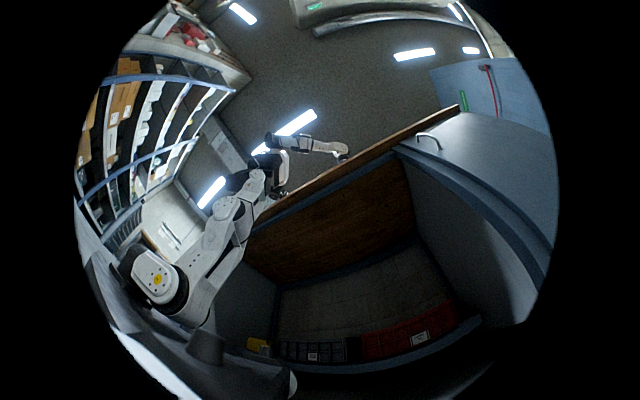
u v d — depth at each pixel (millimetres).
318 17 1026
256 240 848
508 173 92
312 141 859
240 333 543
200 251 283
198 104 923
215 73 1009
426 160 345
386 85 1823
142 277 102
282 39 1394
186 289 170
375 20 948
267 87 1903
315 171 2689
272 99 2023
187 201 2799
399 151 488
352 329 576
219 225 346
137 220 956
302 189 666
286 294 1069
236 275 842
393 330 300
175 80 406
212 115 1847
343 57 1614
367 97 1980
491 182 129
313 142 859
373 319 569
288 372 154
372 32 1229
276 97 2008
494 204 113
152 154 772
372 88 1885
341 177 634
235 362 103
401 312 510
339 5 738
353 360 306
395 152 526
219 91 1154
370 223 765
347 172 622
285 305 966
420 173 456
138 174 915
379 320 544
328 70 1764
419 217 670
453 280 367
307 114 1846
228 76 1270
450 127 352
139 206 907
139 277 95
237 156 2241
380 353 238
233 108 2044
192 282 199
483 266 162
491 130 173
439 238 472
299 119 1883
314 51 1565
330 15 1015
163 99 558
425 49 1141
